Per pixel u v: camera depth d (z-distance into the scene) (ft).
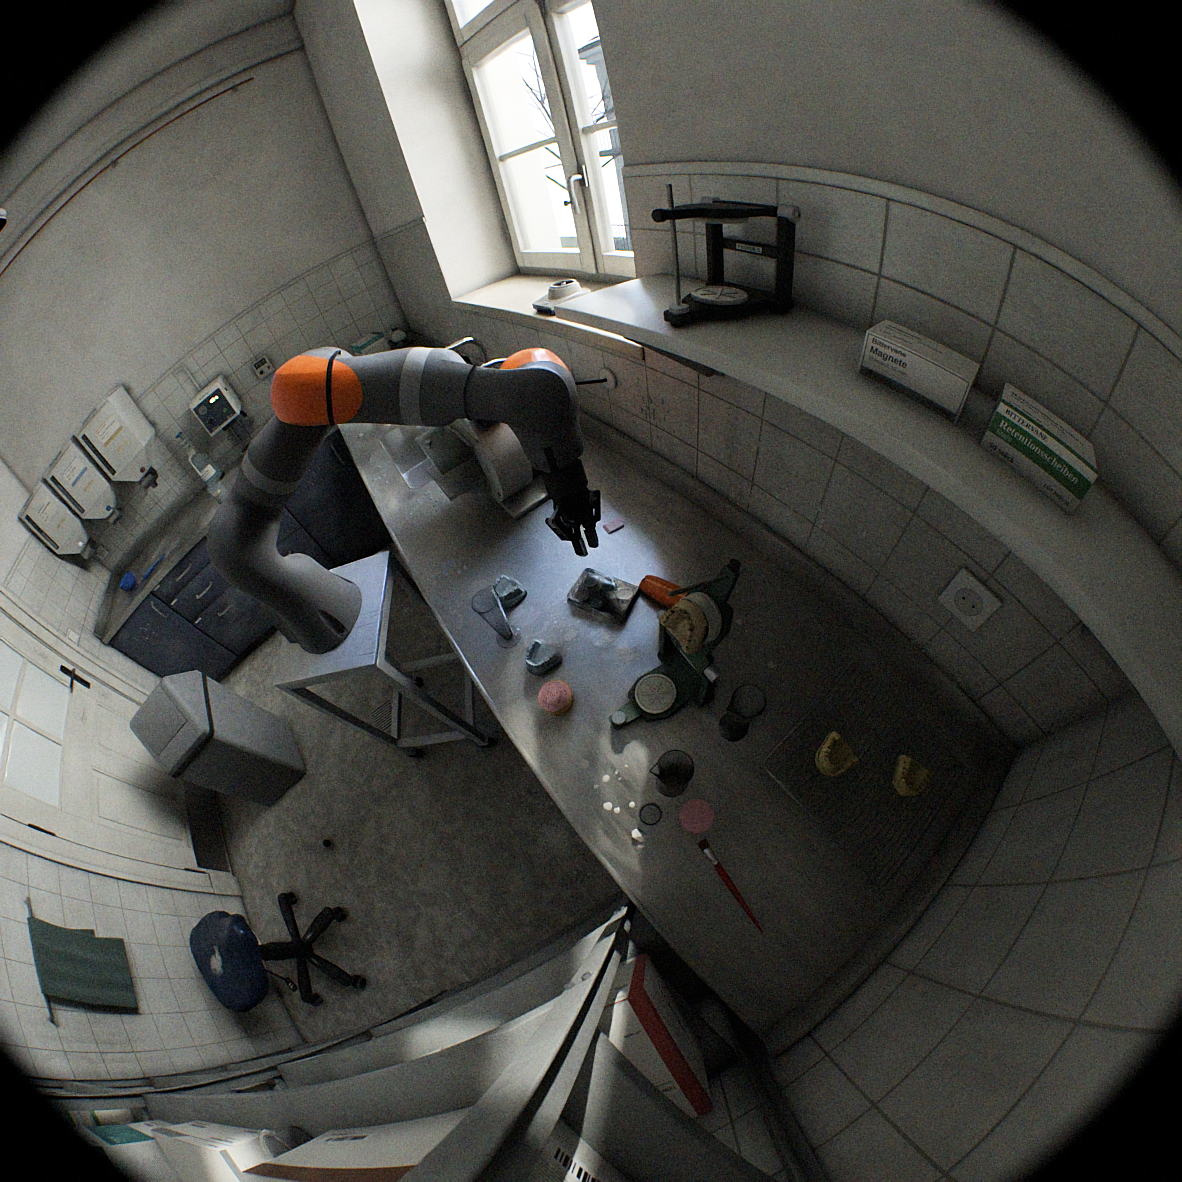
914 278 0.876
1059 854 0.617
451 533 3.389
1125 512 0.534
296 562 2.746
